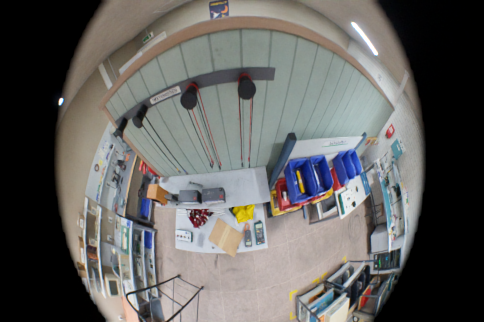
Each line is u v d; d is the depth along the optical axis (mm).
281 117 495
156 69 247
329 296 571
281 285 1137
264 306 983
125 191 1027
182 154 630
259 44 255
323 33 1379
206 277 1257
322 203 1296
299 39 227
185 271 1271
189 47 234
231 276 1278
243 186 774
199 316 859
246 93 305
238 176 809
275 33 225
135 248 984
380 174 912
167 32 1308
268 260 1369
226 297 1098
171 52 226
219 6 1200
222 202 717
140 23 586
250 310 965
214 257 1423
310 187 563
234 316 911
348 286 434
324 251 1256
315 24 1278
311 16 1156
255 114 473
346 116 470
